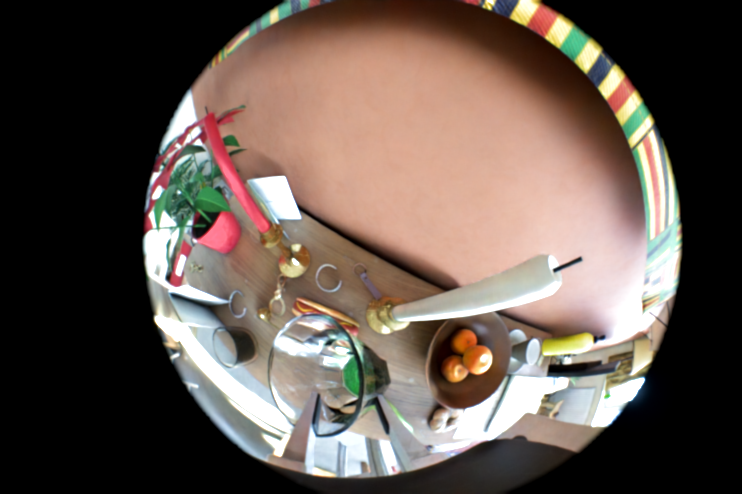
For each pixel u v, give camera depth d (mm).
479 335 324
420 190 197
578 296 215
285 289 257
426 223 243
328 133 165
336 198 279
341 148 181
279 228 201
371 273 347
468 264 286
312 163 222
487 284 52
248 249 252
